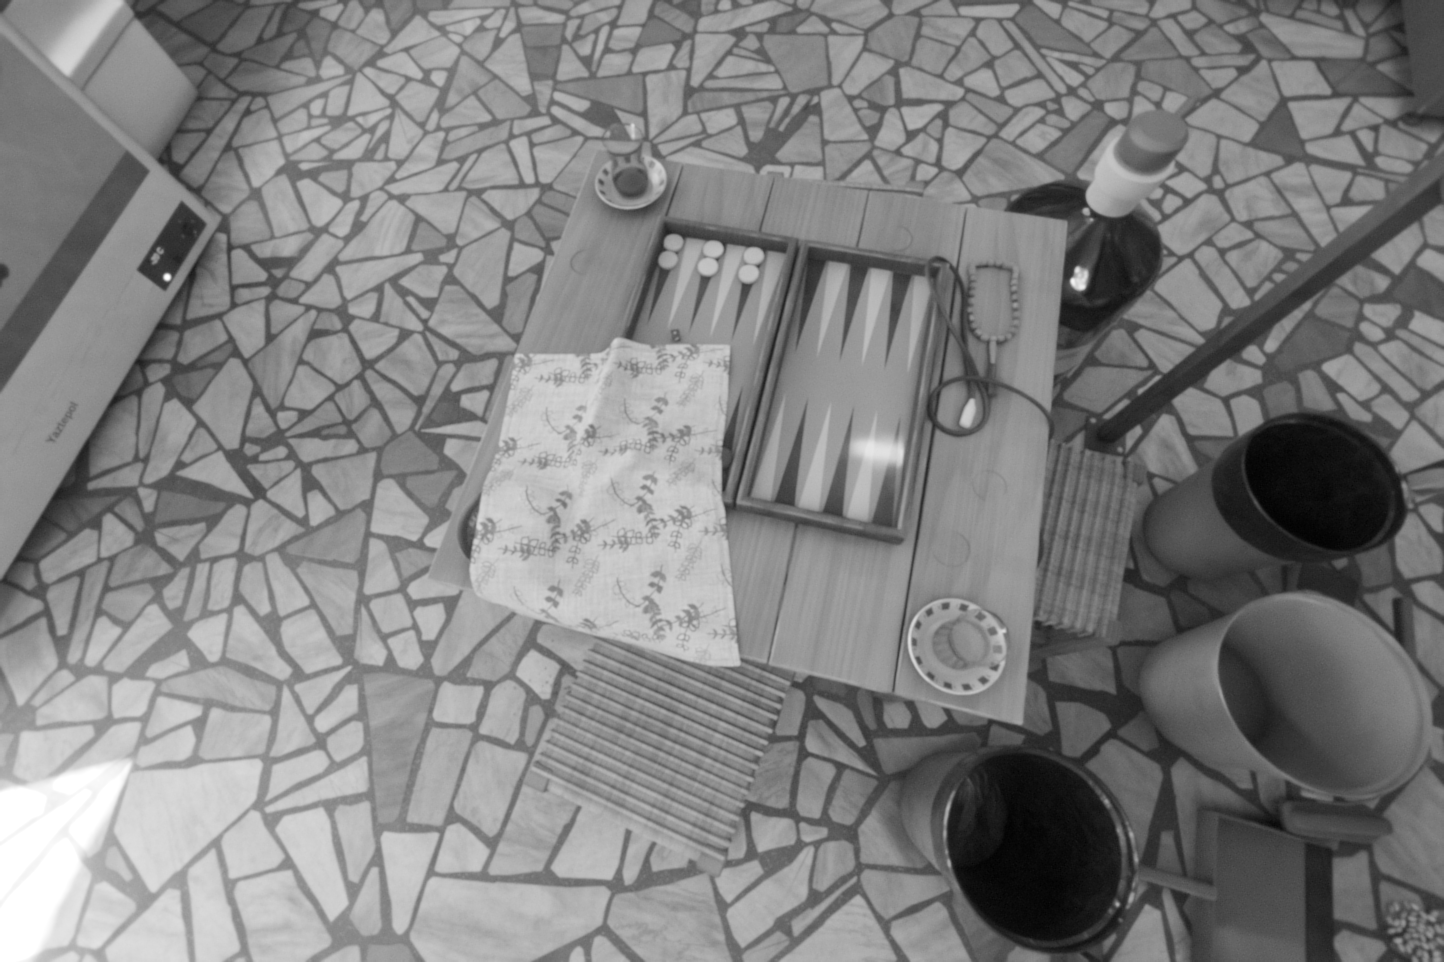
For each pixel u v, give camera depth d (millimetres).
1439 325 1376
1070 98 1631
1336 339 1375
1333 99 1594
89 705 1230
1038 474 779
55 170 1208
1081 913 809
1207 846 1049
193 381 1462
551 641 1234
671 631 732
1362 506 1012
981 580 739
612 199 937
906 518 736
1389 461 975
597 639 935
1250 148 1554
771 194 939
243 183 1654
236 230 1604
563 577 760
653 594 749
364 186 1634
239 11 1876
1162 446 1312
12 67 1117
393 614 1264
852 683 711
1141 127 857
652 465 780
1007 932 776
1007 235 896
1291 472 1111
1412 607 1115
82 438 1355
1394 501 968
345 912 1097
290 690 1225
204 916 1103
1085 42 1694
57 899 1122
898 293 865
